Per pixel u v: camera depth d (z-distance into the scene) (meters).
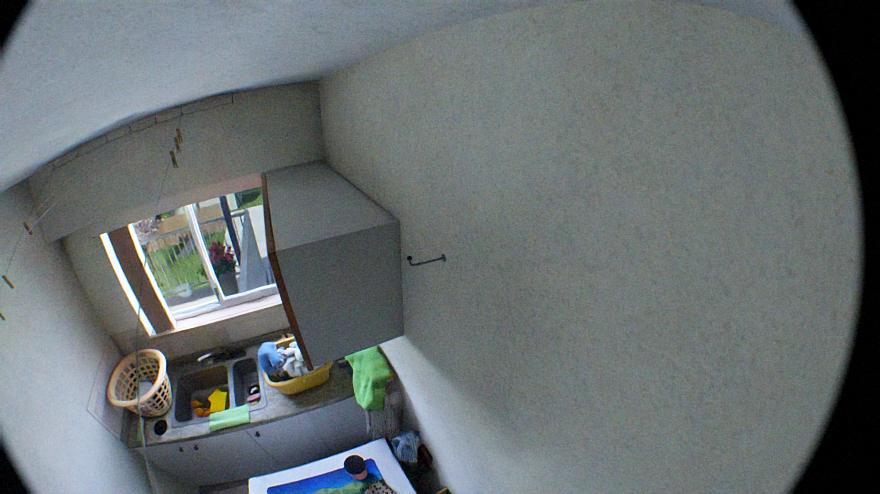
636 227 0.214
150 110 0.666
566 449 0.336
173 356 1.427
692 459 0.144
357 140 0.842
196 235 1.351
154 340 1.318
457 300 0.547
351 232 0.650
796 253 0.068
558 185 0.287
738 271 0.123
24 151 0.178
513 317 0.409
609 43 0.176
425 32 0.397
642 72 0.161
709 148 0.130
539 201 0.318
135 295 1.168
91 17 0.061
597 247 0.260
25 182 0.435
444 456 0.868
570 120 0.248
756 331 0.104
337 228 0.671
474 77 0.350
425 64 0.437
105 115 0.396
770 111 0.067
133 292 1.151
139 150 0.852
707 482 0.113
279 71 0.682
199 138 0.996
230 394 1.339
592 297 0.276
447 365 0.658
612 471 0.251
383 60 0.565
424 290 0.672
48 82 0.083
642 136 0.185
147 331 1.278
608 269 0.252
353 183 0.983
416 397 0.961
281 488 0.877
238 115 1.047
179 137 0.840
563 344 0.326
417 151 0.543
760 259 0.102
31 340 0.388
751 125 0.088
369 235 0.677
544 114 0.275
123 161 0.821
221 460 1.242
